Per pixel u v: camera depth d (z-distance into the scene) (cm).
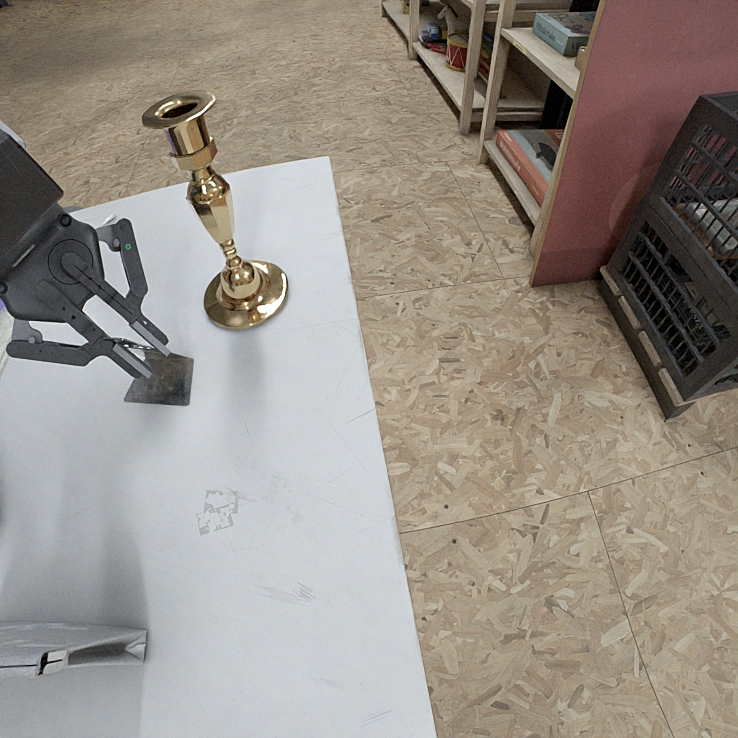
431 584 75.3
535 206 114.2
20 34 272.6
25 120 192.2
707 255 68.6
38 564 26.5
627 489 82.2
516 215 126.9
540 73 147.9
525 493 83.4
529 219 125.9
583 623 69.4
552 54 90.0
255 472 30.3
